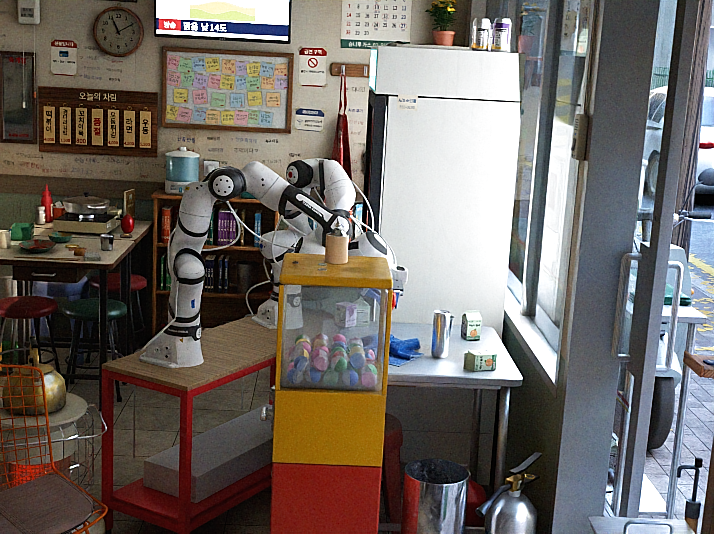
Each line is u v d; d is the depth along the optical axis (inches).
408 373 130.93
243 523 149.78
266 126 226.29
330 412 116.53
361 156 228.54
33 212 229.38
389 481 141.16
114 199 229.21
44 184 227.67
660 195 109.61
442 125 151.67
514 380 131.18
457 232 155.06
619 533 69.31
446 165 152.91
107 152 226.46
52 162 227.17
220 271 225.75
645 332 112.48
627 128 114.19
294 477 118.06
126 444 176.38
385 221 154.45
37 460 128.00
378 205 154.00
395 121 151.38
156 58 223.05
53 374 130.35
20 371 129.12
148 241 231.37
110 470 142.27
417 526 122.60
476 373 132.43
